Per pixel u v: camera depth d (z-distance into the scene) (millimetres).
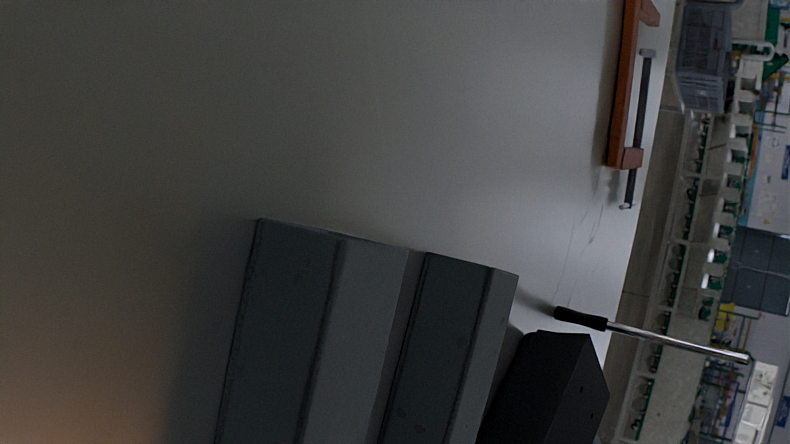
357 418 213
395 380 313
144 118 161
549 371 447
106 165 154
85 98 144
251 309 205
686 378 6173
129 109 156
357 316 201
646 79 680
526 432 418
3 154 128
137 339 173
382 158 266
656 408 6287
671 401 6217
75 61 139
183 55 168
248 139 197
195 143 179
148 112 162
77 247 151
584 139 535
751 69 6269
